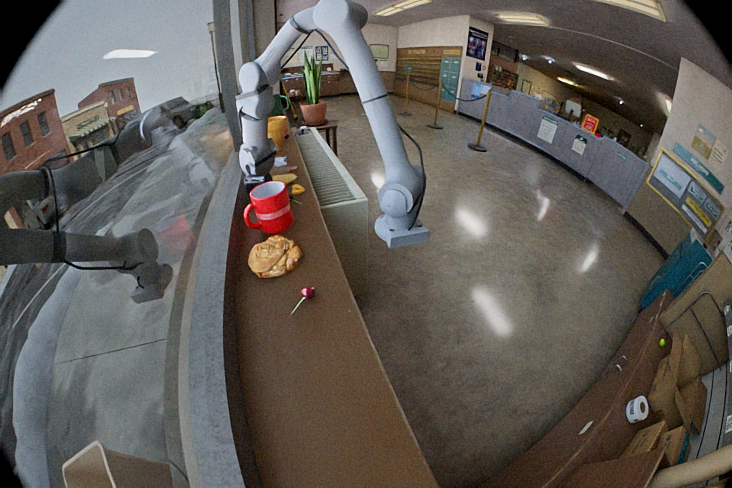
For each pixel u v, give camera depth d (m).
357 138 3.076
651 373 0.443
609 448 0.324
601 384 0.672
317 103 1.686
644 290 1.284
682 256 0.680
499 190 2.170
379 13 3.888
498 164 2.730
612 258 1.561
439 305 1.212
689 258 0.608
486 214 1.828
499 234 1.651
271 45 0.276
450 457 0.709
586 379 0.863
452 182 2.190
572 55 3.092
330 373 0.299
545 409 0.799
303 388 0.282
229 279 0.366
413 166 0.429
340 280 0.410
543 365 0.955
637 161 1.768
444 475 0.658
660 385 0.353
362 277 1.030
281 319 0.353
